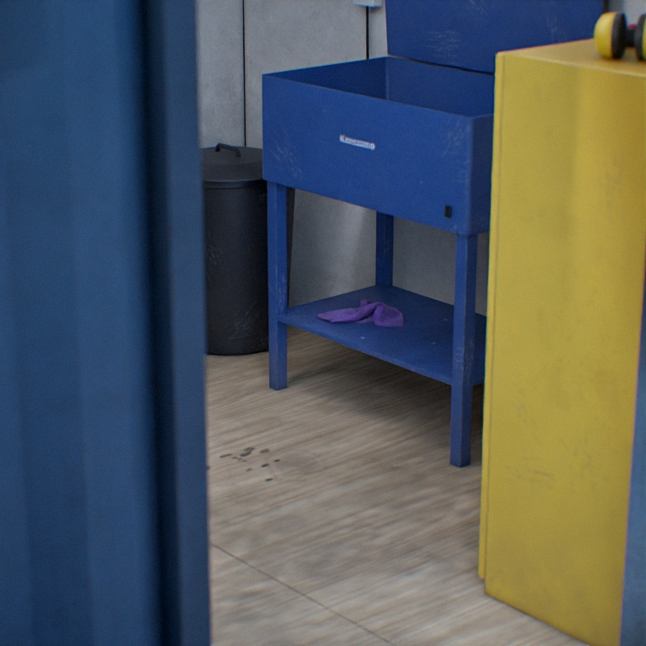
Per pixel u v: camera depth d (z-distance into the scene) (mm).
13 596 1980
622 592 3021
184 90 1913
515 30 4064
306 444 4058
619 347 2903
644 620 2871
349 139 3957
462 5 4178
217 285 4600
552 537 3131
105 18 1826
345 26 4617
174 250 1960
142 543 2063
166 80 1893
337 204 4805
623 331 2888
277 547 3513
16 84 1803
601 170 2850
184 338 2003
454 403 3886
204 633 2146
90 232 1882
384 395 4382
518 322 3080
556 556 3133
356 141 3940
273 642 3126
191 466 2061
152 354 2031
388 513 3677
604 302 2908
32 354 1903
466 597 3299
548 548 3145
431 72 4327
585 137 2862
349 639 3137
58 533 1979
